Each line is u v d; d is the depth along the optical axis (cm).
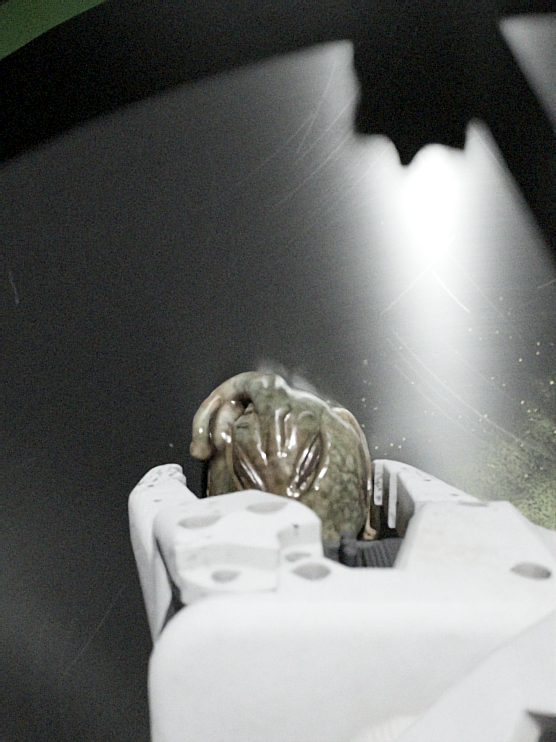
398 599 6.3
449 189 16.2
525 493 16.7
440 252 16.3
